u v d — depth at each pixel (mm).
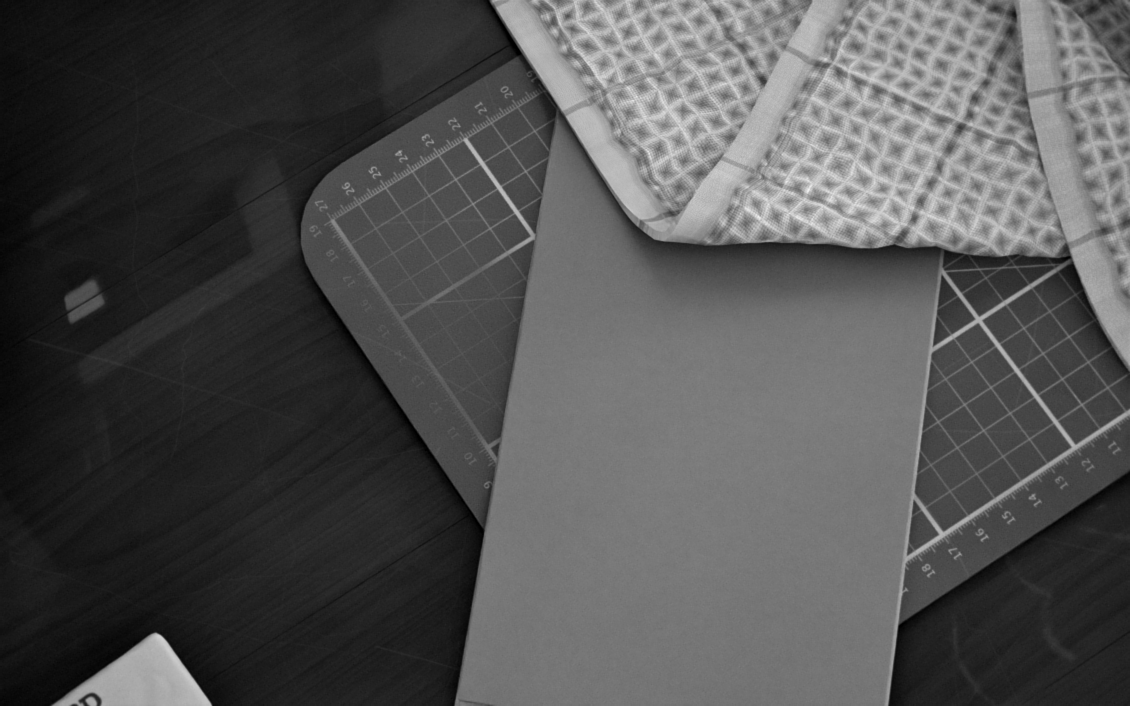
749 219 880
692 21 921
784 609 858
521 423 877
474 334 893
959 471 877
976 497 875
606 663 853
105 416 889
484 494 877
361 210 906
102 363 894
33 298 901
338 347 895
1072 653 862
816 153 897
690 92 908
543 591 860
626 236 896
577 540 865
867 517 867
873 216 883
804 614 857
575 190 901
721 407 878
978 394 885
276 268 904
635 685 851
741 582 860
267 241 907
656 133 903
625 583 861
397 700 860
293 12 931
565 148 906
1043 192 891
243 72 925
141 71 925
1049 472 877
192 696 829
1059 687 859
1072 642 863
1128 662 861
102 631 868
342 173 910
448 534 876
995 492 875
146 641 834
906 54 913
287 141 917
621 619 857
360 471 882
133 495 881
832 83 905
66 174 915
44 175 915
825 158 896
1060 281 896
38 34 930
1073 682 859
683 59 914
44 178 914
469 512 878
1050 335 891
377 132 918
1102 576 869
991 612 866
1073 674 860
